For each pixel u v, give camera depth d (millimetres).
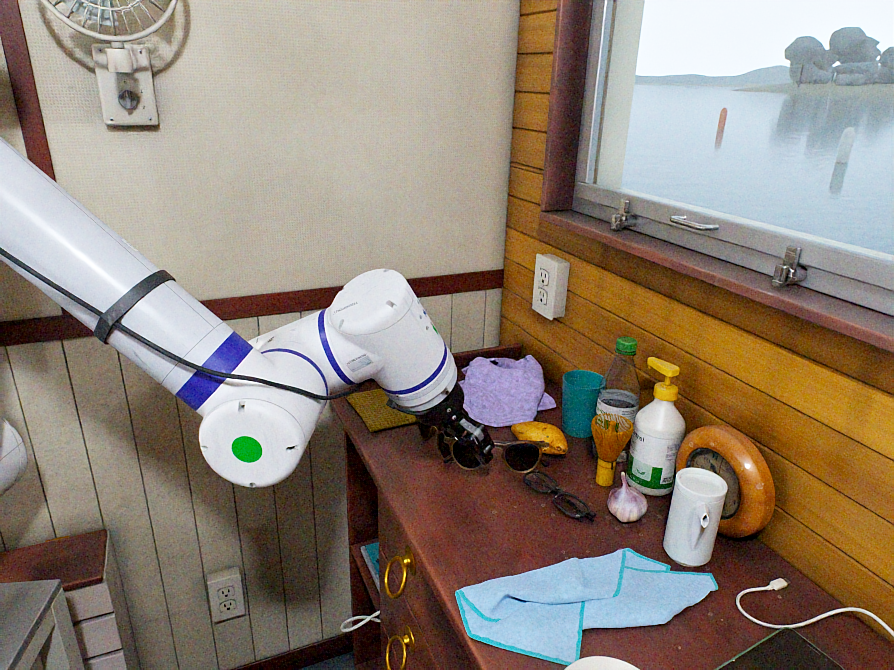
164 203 1100
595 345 1144
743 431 857
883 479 688
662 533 860
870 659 678
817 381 746
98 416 1187
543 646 681
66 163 1021
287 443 592
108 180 1053
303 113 1138
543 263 1210
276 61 1090
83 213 587
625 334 1061
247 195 1151
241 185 1140
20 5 927
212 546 1388
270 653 1565
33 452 1165
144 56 984
